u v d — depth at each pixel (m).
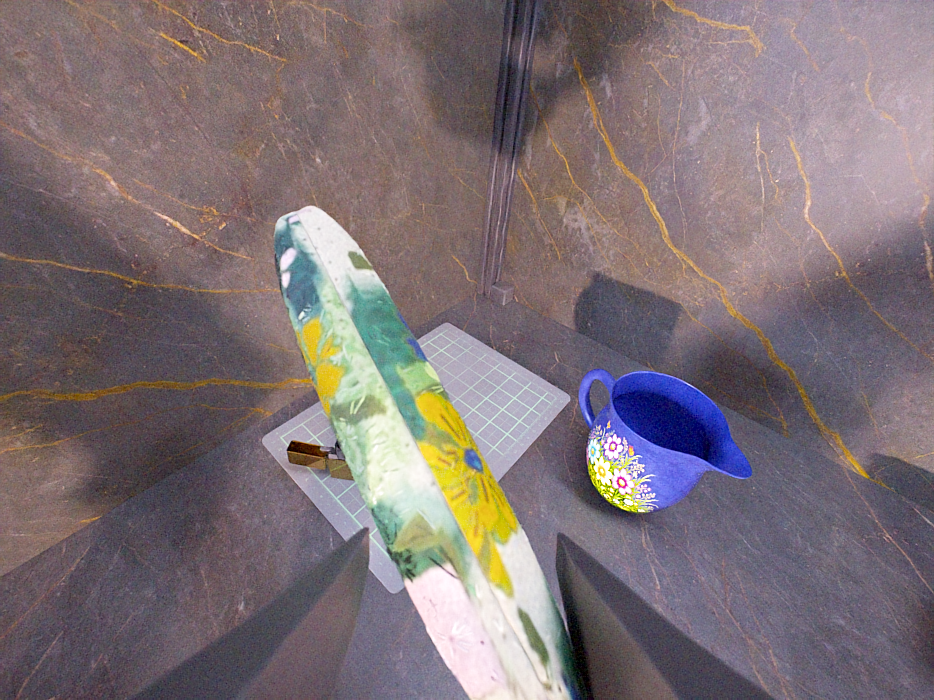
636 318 0.536
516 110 0.493
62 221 0.248
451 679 0.284
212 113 0.282
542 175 0.534
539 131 0.510
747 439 0.469
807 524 0.391
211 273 0.332
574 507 0.390
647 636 0.065
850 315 0.384
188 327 0.338
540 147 0.518
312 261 0.115
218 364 0.375
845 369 0.406
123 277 0.286
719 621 0.322
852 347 0.394
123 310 0.296
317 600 0.072
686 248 0.455
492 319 0.624
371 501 0.095
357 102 0.361
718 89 0.375
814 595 0.341
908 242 0.337
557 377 0.531
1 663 0.276
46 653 0.281
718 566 0.355
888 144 0.320
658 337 0.527
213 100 0.279
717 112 0.383
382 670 0.285
